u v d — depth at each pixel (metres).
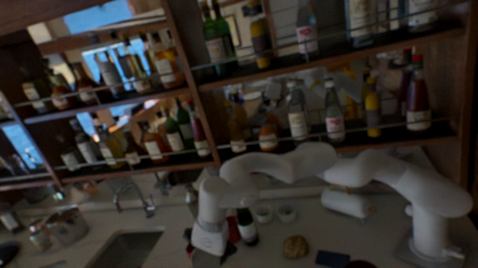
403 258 1.041
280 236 1.285
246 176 0.735
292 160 0.763
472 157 1.087
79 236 1.667
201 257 0.889
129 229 1.655
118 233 1.671
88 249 1.575
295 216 1.354
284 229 1.317
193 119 1.357
